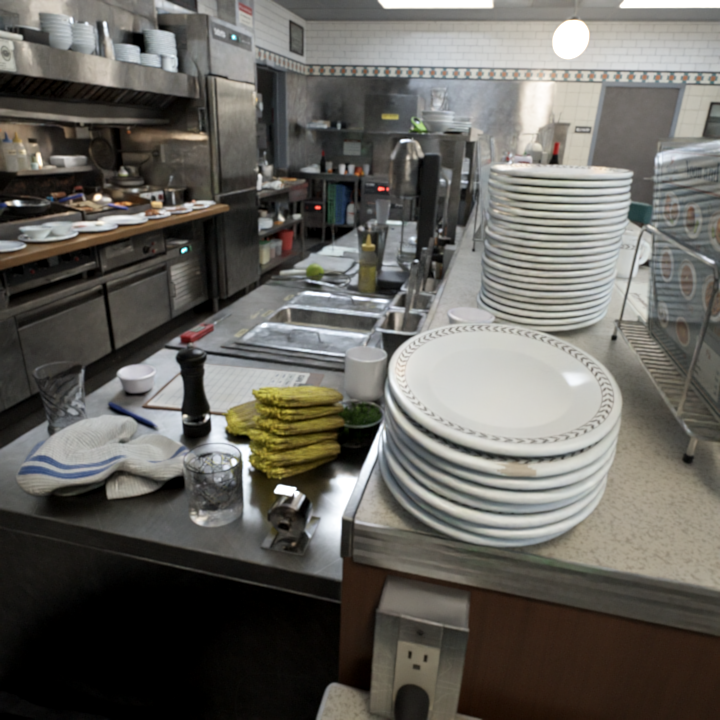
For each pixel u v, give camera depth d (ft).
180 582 2.467
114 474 2.811
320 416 2.954
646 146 22.611
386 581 1.546
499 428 1.432
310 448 2.927
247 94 13.782
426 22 22.784
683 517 1.602
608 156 23.058
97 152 11.747
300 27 23.135
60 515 2.541
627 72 21.815
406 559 1.529
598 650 1.502
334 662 2.424
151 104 11.883
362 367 3.547
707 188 1.878
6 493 2.673
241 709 2.698
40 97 9.080
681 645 1.434
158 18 11.856
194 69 11.975
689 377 1.893
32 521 2.549
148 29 11.473
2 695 3.008
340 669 1.766
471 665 1.629
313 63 24.360
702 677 1.455
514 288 2.930
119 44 9.821
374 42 23.499
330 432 3.002
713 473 1.825
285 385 3.897
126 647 2.731
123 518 2.539
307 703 2.567
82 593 2.656
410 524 1.525
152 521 2.528
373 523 1.524
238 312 5.433
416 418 1.415
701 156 1.922
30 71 7.830
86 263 9.572
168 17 11.801
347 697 1.657
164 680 2.757
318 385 3.925
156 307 11.771
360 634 1.688
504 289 2.954
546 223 2.742
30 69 7.826
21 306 8.326
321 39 23.933
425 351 1.886
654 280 2.550
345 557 1.590
